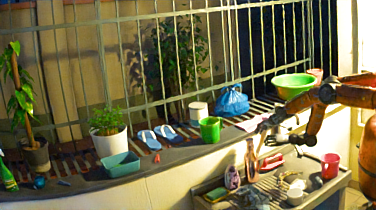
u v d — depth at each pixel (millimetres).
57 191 1040
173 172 1429
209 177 1569
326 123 2241
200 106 1840
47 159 1202
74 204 1077
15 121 1103
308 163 1788
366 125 1329
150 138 1636
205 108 1839
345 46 2464
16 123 1100
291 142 1533
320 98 1366
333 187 1526
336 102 1342
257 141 1794
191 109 1819
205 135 1604
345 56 2469
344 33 2463
